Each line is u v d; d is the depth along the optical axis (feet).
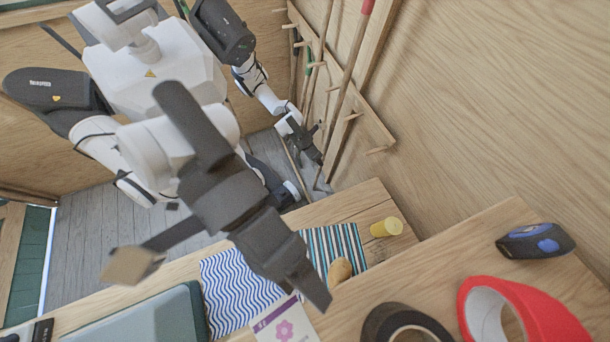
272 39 3.975
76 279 4.514
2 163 3.967
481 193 1.540
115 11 1.069
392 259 1.028
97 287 4.447
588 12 0.828
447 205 1.897
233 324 1.939
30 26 2.568
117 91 1.306
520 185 1.278
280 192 4.617
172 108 0.584
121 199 5.357
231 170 0.678
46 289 4.424
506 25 1.072
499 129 1.275
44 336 1.839
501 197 1.412
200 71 1.513
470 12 1.199
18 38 2.617
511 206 1.153
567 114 0.982
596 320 0.915
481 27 1.175
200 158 0.606
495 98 1.236
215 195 0.634
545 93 1.027
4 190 4.382
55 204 5.172
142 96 1.384
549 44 0.956
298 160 5.751
